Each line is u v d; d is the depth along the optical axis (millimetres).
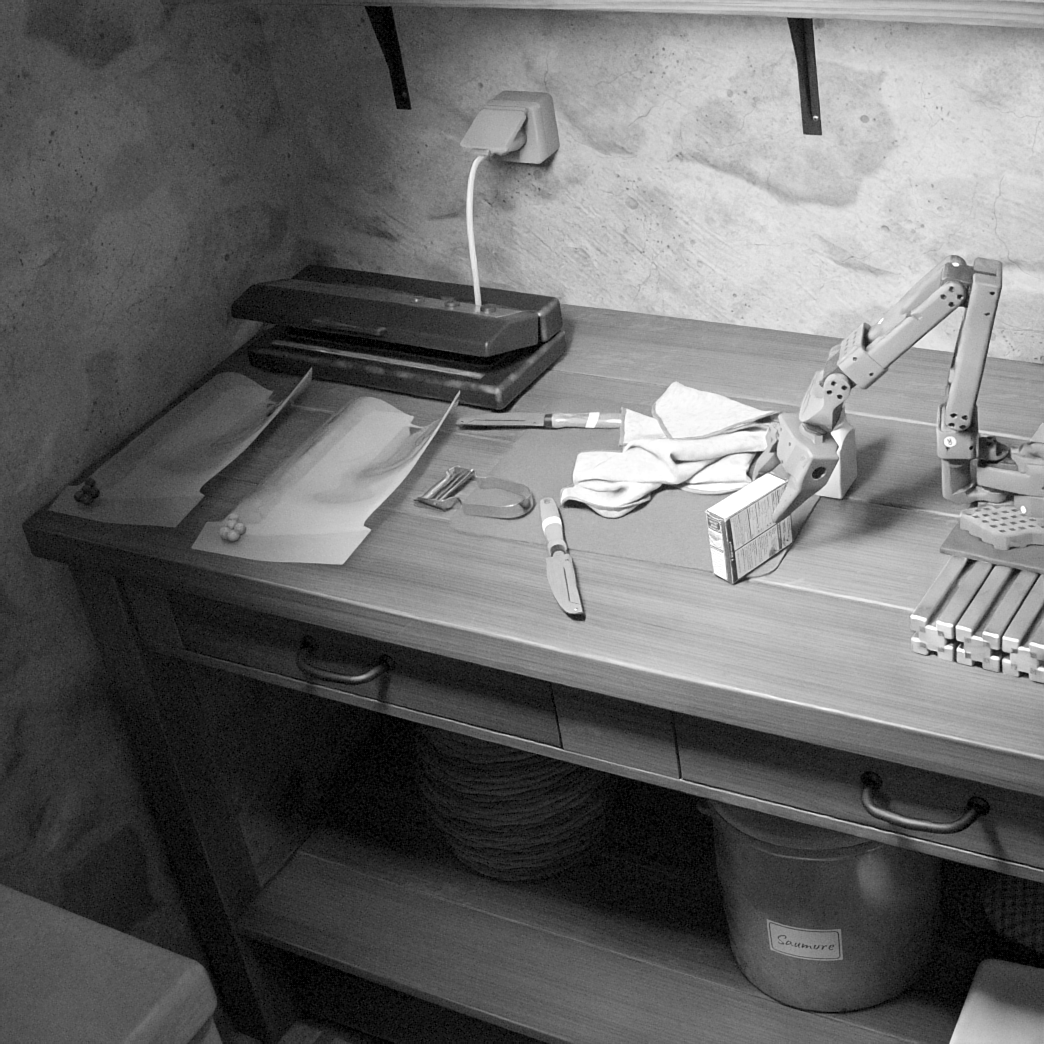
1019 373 1952
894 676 1567
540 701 1790
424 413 2086
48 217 2010
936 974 2074
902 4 1601
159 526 1973
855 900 1944
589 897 2272
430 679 1859
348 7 2184
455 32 2125
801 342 2084
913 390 1957
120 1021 1384
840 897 1940
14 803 2110
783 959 2019
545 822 2215
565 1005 2129
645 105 2047
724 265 2112
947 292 1525
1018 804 1543
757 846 1932
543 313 2081
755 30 1924
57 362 2060
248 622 1967
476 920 2269
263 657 1988
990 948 2092
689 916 2217
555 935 2228
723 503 1697
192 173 2205
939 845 1619
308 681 1975
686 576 1740
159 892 2370
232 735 2454
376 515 1920
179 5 2133
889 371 1999
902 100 1881
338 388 2171
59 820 2182
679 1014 2089
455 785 2217
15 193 1961
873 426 1910
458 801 2222
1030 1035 1894
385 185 2310
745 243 2081
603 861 2322
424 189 2281
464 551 1837
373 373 2124
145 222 2148
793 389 1999
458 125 2198
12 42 1919
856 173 1957
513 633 1708
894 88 1878
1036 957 2041
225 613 1980
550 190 2182
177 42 2141
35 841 2151
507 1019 2126
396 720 2662
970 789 1562
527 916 2261
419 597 1782
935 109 1867
